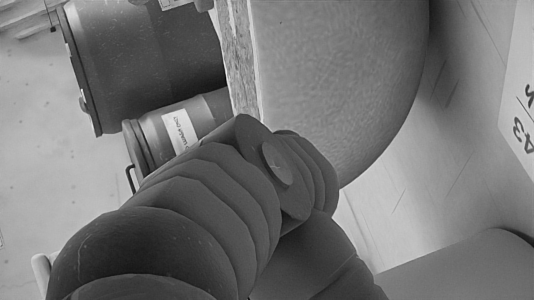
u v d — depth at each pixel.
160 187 0.111
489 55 0.269
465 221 0.328
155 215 0.101
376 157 0.284
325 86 0.250
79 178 5.269
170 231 0.100
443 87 0.309
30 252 5.109
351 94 0.255
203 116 3.773
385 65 0.259
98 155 5.321
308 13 0.242
